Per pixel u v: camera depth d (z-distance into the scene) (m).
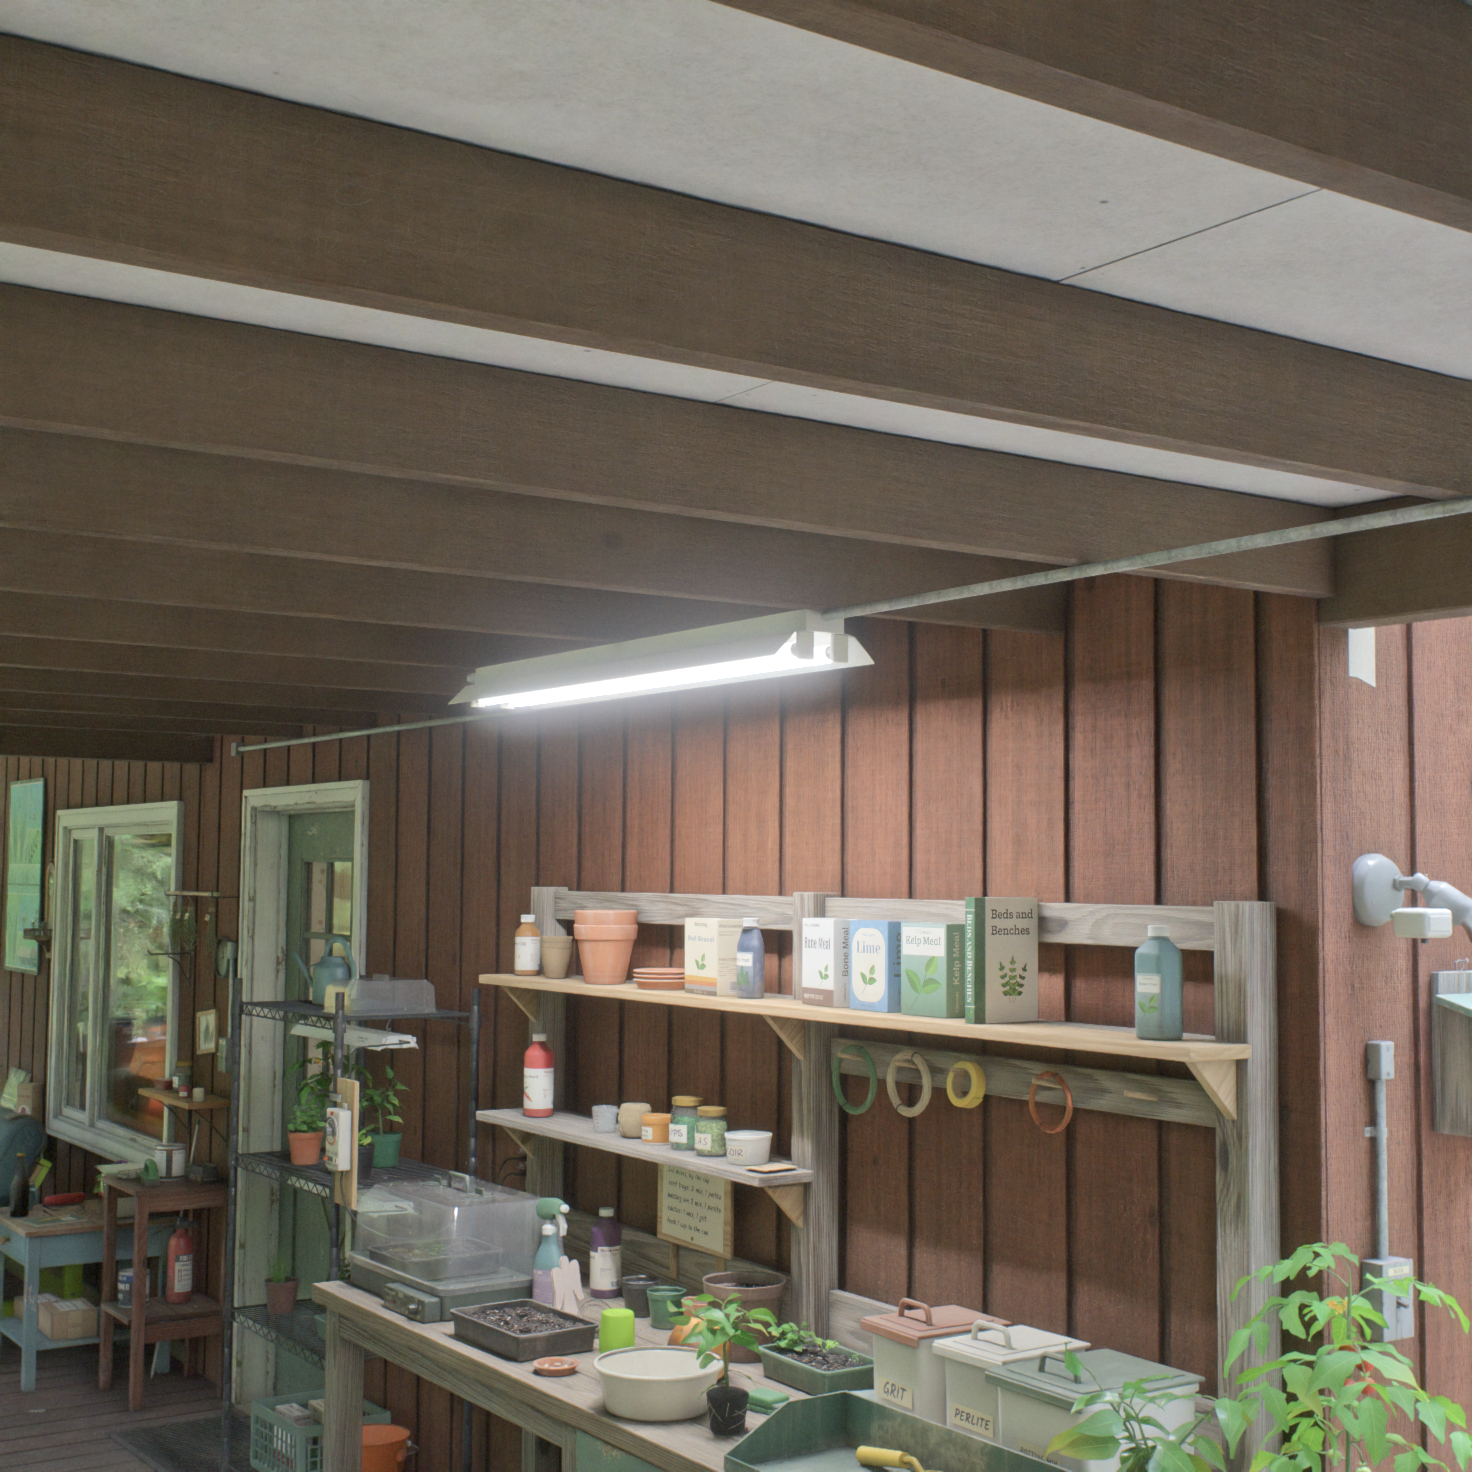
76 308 1.993
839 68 1.423
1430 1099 3.207
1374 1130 3.109
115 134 1.406
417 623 3.523
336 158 1.501
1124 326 1.972
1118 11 1.115
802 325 1.743
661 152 1.591
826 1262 3.988
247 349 2.093
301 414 2.123
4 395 1.948
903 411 2.473
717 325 1.692
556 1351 3.963
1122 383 1.965
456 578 3.570
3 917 9.747
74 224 1.386
